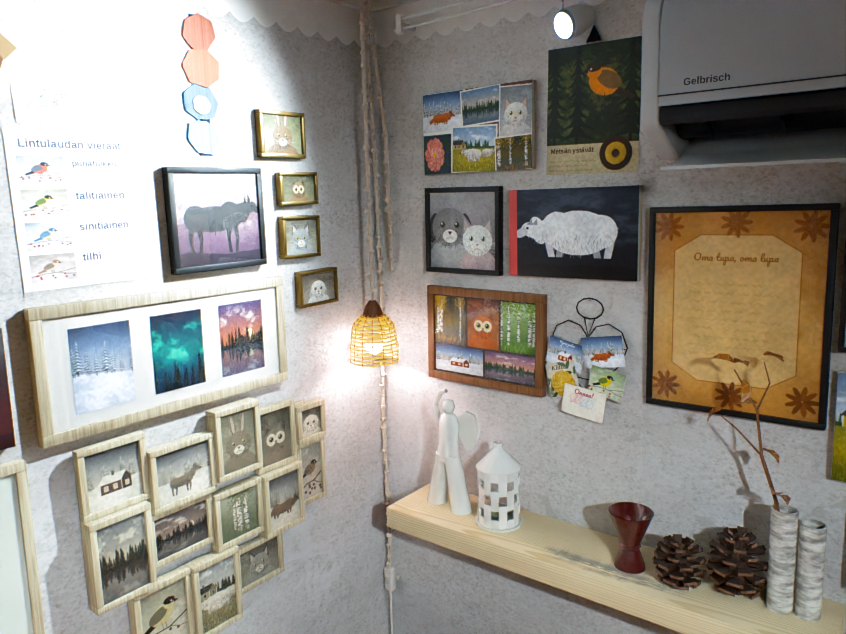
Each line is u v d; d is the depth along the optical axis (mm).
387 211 1717
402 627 1949
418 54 1631
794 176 1191
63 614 1228
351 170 1698
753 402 1205
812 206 1164
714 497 1355
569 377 1491
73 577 1236
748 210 1225
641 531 1333
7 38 1083
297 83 1542
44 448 1159
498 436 1650
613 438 1468
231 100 1410
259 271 1502
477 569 1751
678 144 1203
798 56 977
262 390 1536
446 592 1827
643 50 1119
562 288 1490
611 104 1365
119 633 1316
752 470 1304
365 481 1837
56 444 1173
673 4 1073
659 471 1416
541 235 1481
